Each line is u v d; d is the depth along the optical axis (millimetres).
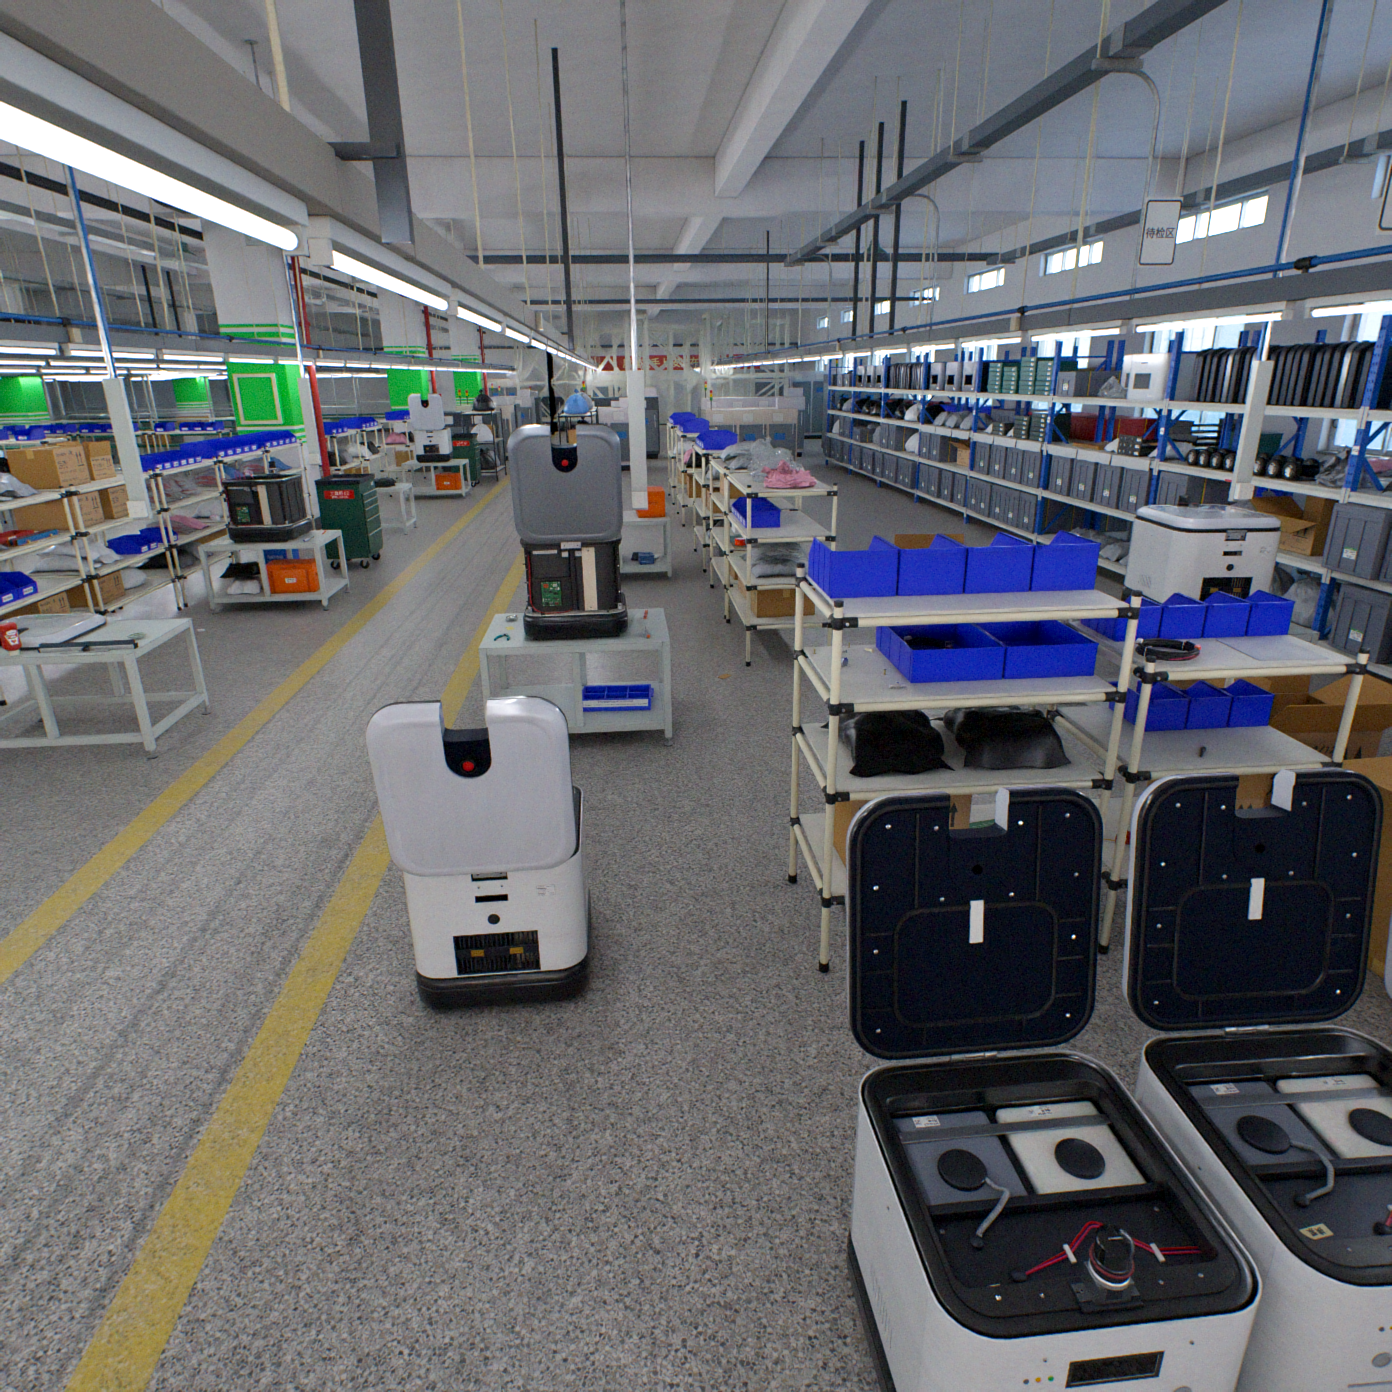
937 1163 1723
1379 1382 1509
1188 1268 1466
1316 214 9418
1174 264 11821
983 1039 1925
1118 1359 1400
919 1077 1872
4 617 6225
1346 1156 1730
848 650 3219
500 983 2835
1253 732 3170
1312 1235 1566
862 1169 1824
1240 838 1914
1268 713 3208
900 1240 1583
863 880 1836
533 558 4655
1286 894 1946
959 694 2764
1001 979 1905
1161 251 4807
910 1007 1896
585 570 4682
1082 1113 1834
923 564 2813
